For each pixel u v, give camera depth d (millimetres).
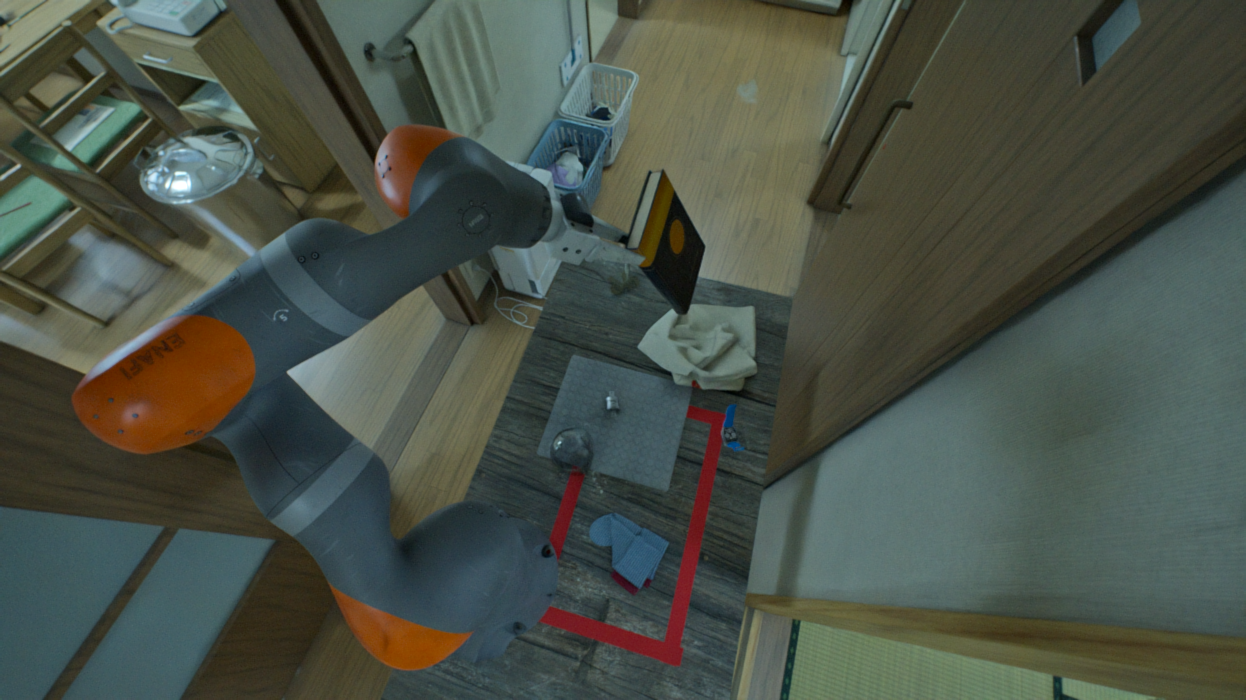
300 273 529
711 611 1023
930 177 888
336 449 619
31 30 1936
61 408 781
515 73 1904
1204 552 324
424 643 642
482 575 671
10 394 716
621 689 963
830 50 3009
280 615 1435
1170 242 418
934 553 615
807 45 3029
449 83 1376
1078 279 511
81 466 831
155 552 1009
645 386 1240
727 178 2546
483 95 1564
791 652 1627
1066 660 418
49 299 1946
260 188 2041
